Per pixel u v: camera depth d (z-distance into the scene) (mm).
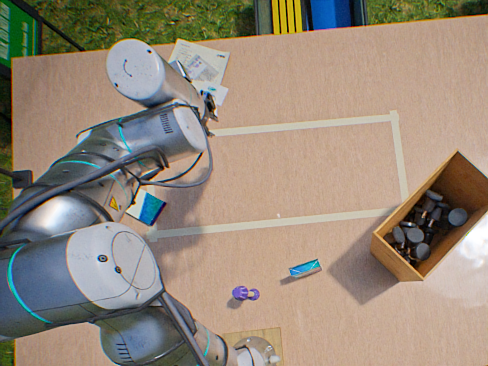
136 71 536
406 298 1075
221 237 1086
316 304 1068
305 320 1062
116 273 323
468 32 1180
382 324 1065
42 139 1110
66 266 308
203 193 1100
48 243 320
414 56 1166
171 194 1098
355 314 1067
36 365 1032
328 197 1107
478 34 1180
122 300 335
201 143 621
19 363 1031
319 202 1104
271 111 1135
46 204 378
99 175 420
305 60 1157
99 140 513
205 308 1060
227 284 1070
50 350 1037
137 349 391
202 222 1090
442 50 1171
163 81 552
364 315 1067
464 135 1139
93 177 413
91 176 411
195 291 1065
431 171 1123
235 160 1114
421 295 1077
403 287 1079
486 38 1179
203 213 1093
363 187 1112
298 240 1089
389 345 1058
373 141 1130
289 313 1063
